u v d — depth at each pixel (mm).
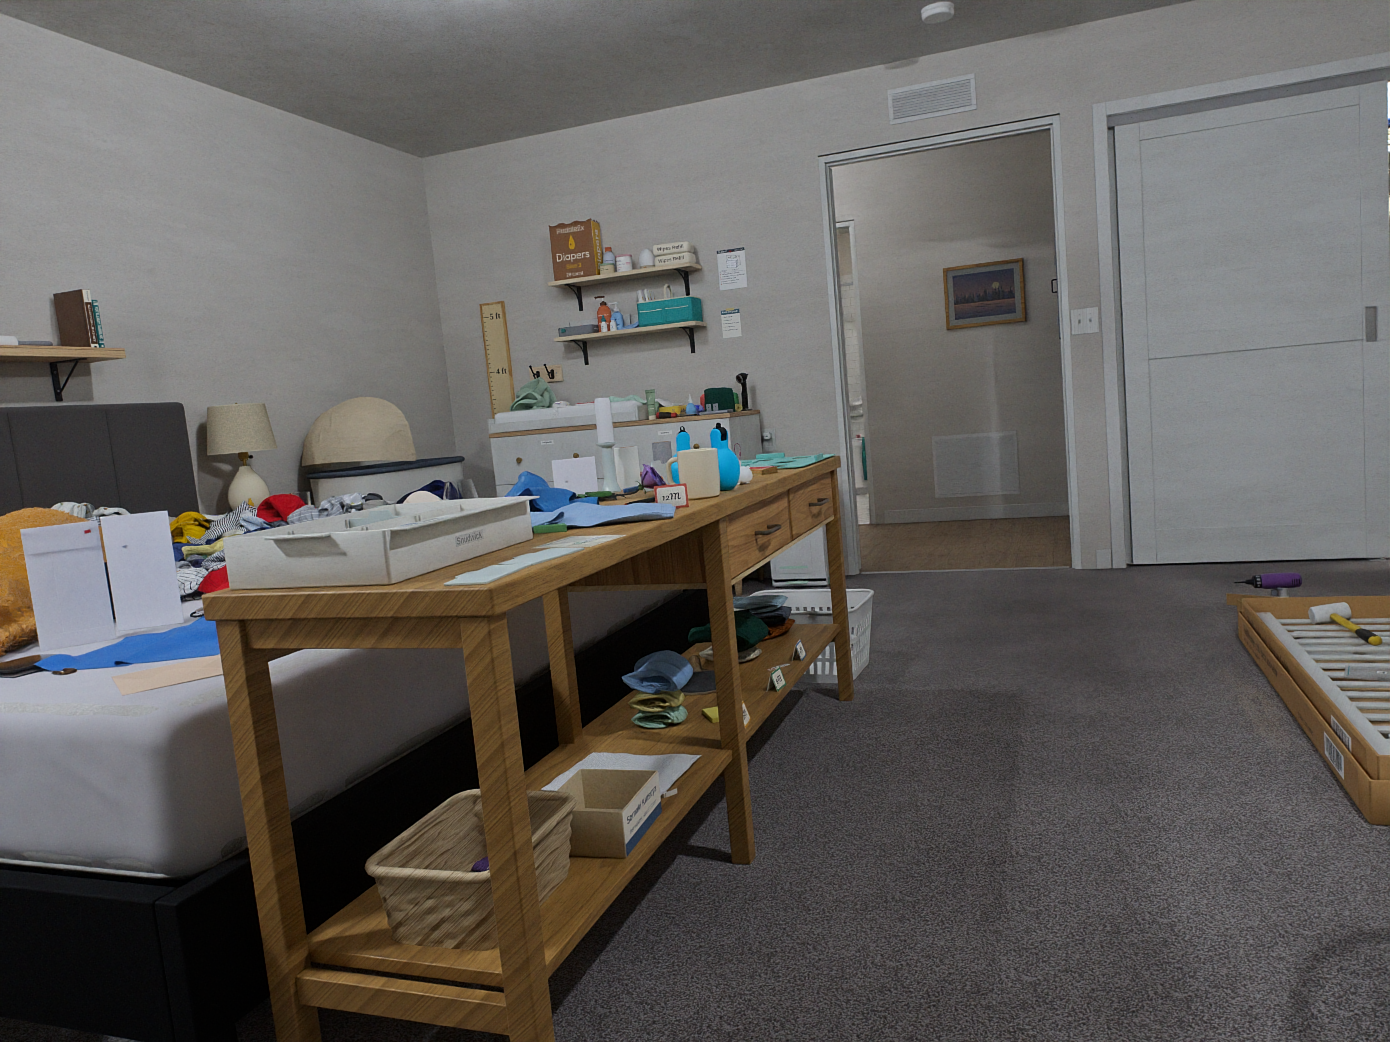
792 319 4926
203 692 1404
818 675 3172
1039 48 4395
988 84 4483
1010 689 2930
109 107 3675
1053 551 5152
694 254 5049
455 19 3679
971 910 1725
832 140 4745
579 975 1634
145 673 1546
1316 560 4348
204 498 3993
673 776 1798
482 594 1111
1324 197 4134
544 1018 1193
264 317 4344
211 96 4128
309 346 4597
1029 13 4147
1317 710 2326
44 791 1394
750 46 4233
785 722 2815
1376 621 2986
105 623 1864
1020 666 3154
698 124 4951
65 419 3341
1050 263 6251
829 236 4810
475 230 5445
